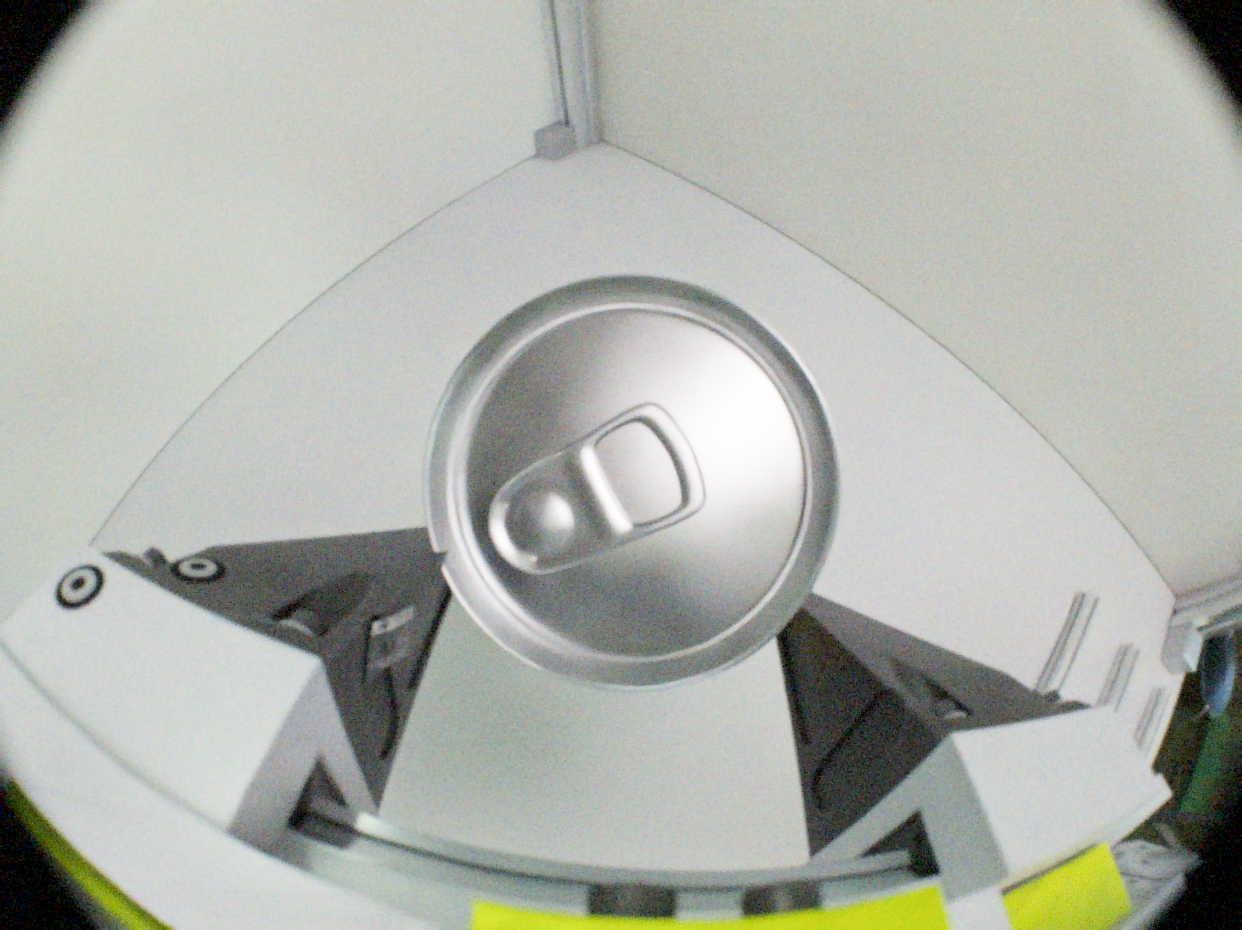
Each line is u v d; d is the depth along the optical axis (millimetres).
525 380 88
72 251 203
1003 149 238
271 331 448
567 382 87
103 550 349
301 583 55
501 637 83
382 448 387
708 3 314
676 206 499
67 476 294
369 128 378
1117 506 322
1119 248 206
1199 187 119
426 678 309
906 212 348
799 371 79
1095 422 307
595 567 87
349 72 316
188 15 158
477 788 277
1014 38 167
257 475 381
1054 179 220
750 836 257
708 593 85
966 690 58
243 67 236
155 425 378
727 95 389
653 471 86
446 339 431
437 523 84
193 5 154
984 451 366
